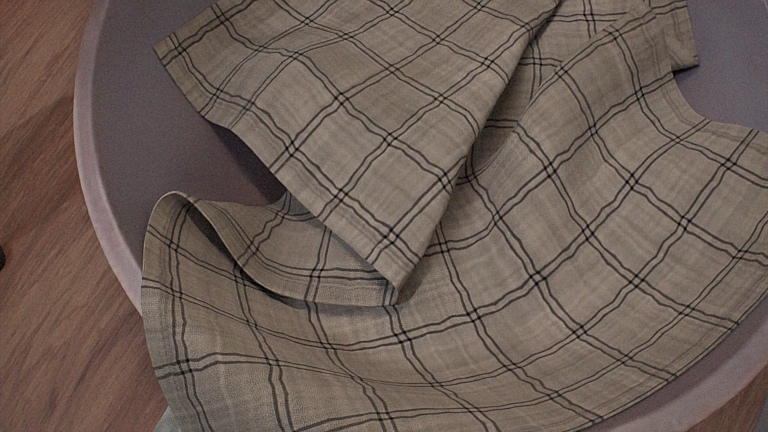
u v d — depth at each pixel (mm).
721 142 308
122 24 322
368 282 309
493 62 346
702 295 273
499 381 279
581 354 284
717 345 239
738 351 226
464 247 324
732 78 322
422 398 254
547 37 371
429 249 315
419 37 367
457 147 316
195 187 334
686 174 305
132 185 297
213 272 300
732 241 281
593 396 248
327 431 228
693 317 265
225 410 238
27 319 387
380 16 377
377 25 372
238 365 242
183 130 345
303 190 325
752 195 284
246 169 363
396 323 307
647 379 243
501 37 355
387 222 304
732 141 305
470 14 374
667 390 230
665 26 356
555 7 374
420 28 371
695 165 304
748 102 311
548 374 277
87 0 478
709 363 231
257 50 367
